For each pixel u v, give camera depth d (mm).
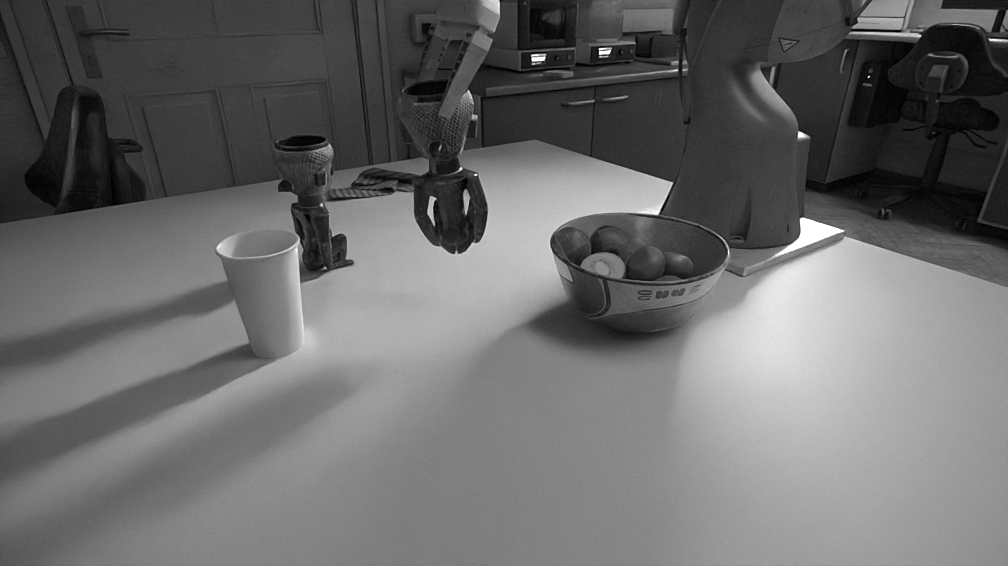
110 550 460
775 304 821
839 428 588
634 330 723
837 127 3591
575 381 659
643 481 525
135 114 1996
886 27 3413
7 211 1890
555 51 2312
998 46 2841
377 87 2391
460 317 789
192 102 2073
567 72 2168
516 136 2102
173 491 514
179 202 1220
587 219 846
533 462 546
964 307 813
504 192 1279
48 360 697
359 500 505
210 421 598
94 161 1347
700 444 568
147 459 550
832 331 756
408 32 2395
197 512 494
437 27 664
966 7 3208
